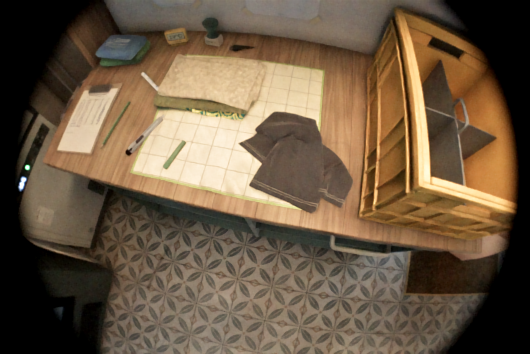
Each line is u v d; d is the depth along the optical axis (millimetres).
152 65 597
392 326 1108
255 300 1188
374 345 1074
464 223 331
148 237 1304
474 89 440
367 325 1121
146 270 1235
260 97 544
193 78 511
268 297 1194
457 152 348
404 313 1130
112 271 1178
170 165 485
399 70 342
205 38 596
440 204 284
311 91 551
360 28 532
